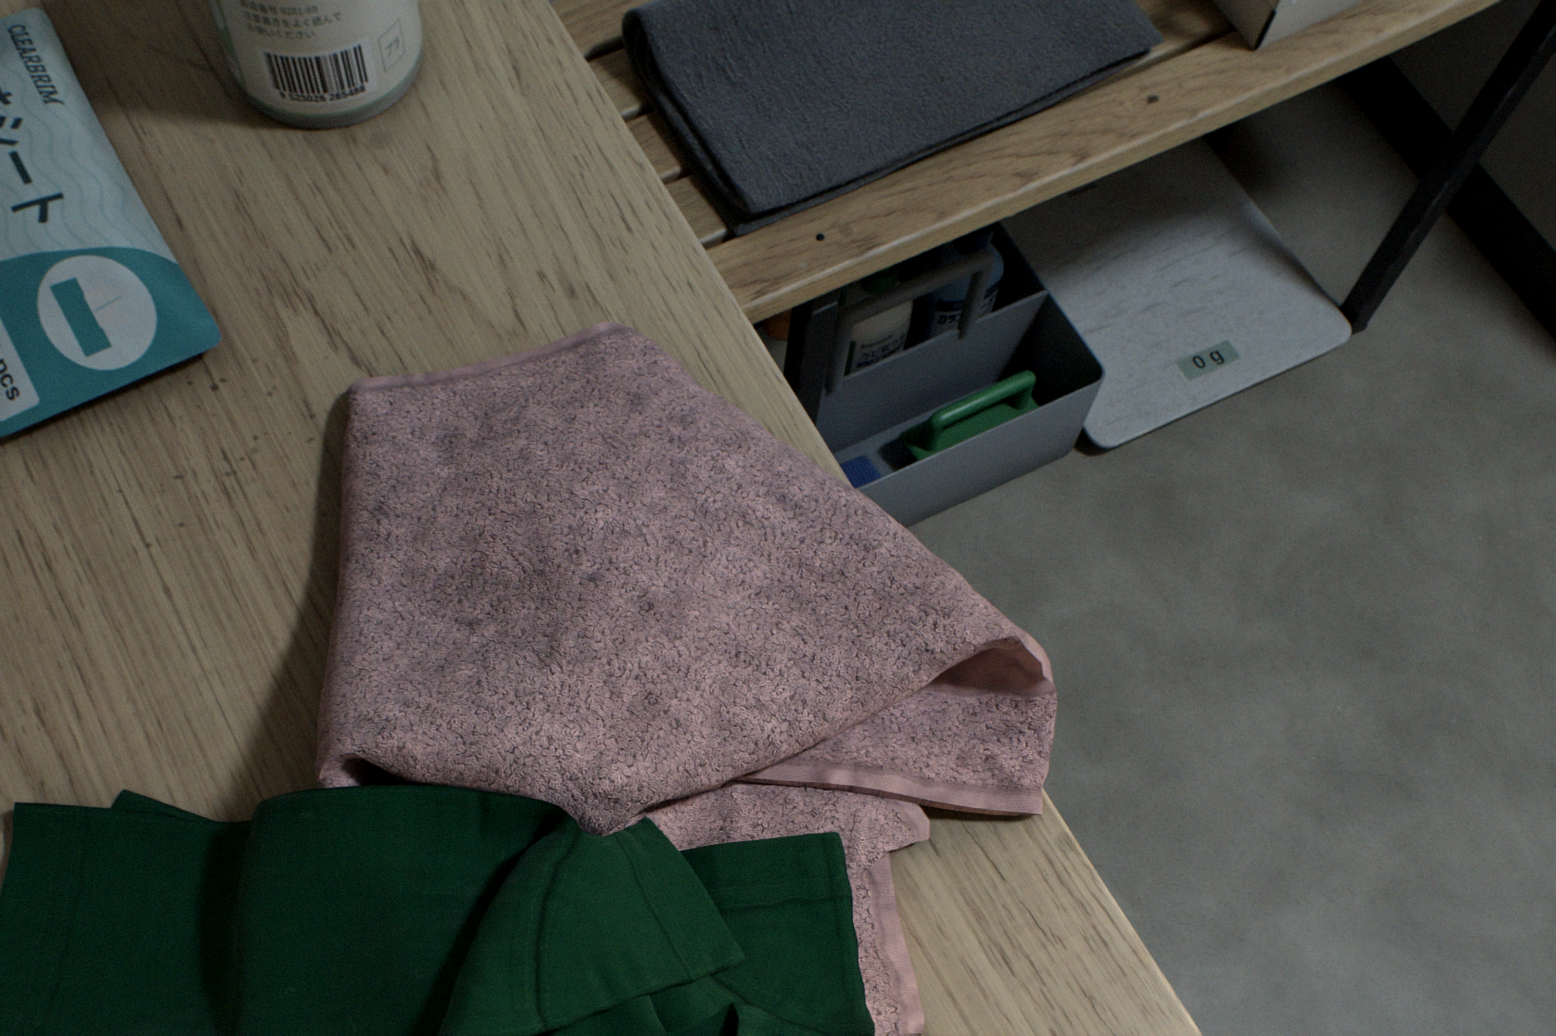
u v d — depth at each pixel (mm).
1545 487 1402
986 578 1375
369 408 525
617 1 1043
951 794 482
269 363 549
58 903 477
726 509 487
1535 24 1154
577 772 447
